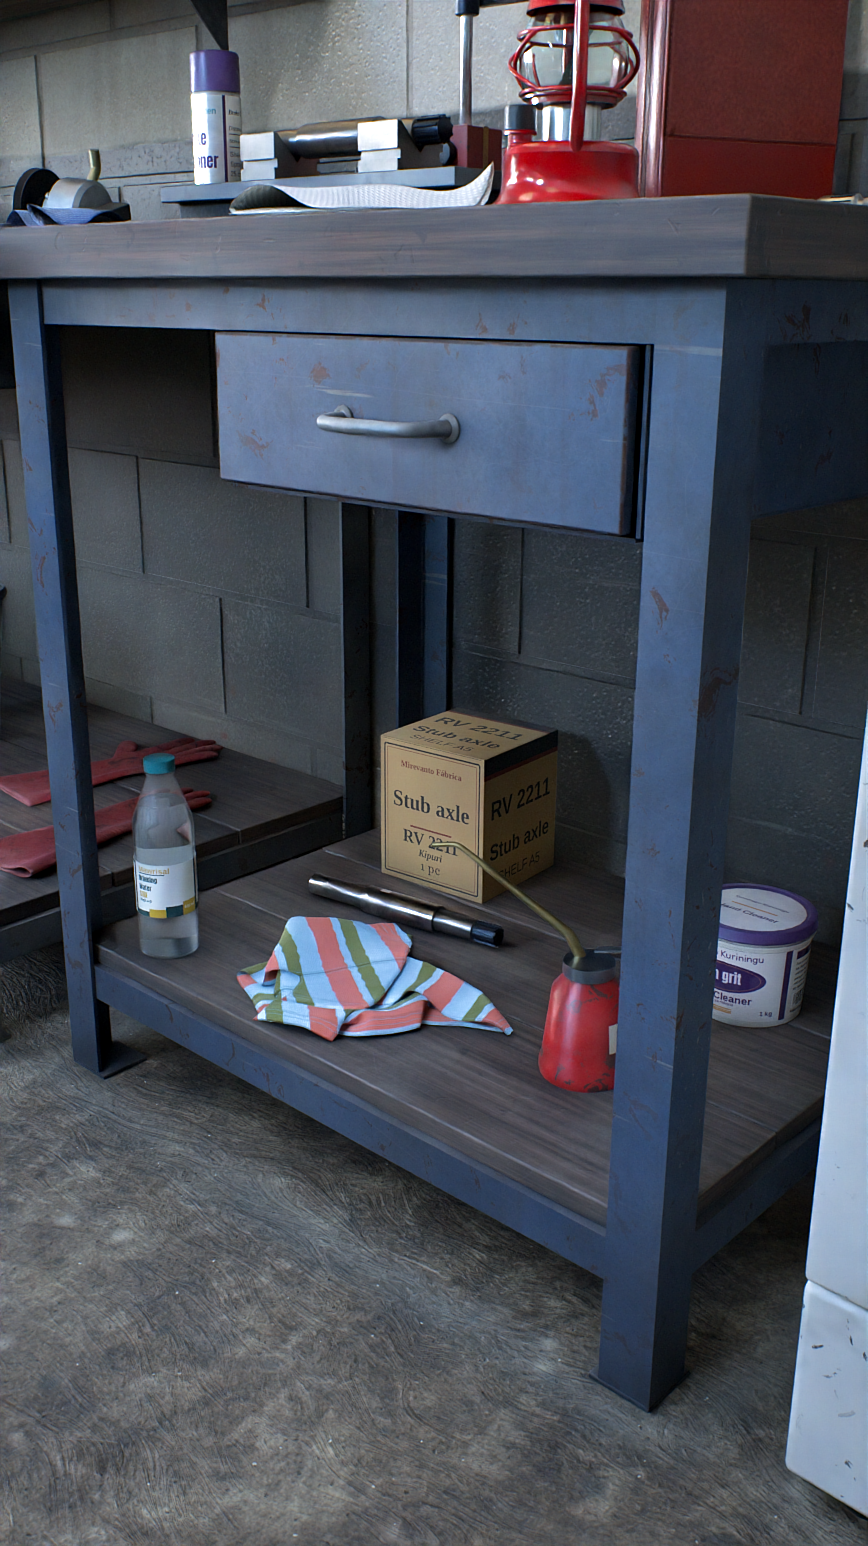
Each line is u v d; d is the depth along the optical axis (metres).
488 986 1.482
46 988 1.814
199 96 1.827
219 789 2.062
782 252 0.838
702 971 1.029
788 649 1.553
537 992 1.470
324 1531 1.021
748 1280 1.285
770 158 1.327
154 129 2.057
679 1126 1.057
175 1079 1.607
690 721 0.947
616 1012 1.278
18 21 2.214
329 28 1.789
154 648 2.357
